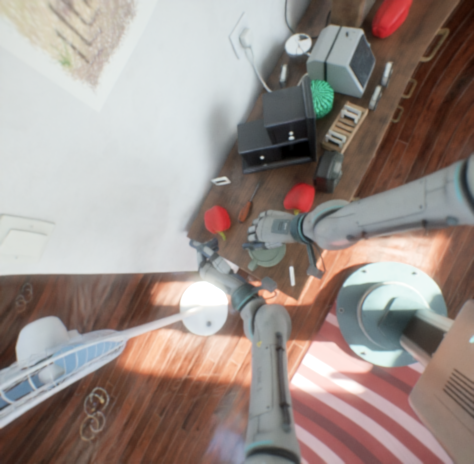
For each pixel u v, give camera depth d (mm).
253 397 360
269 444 285
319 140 774
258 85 874
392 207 323
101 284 1871
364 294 1282
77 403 1779
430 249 1312
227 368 1517
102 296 1853
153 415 1602
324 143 744
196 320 1586
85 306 1886
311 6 854
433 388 450
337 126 744
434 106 1408
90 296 1885
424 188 285
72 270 548
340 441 1282
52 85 367
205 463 1463
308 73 750
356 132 746
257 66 815
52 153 407
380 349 1261
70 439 1744
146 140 571
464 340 444
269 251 690
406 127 1437
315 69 720
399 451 1218
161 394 1609
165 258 856
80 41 372
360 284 1337
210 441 1474
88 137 451
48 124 383
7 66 332
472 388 395
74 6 359
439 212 267
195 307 1595
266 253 691
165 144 626
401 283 1236
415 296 1174
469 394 395
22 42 334
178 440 1530
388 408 1245
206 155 794
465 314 478
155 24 457
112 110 468
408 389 1234
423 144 1397
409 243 1346
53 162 415
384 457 1230
